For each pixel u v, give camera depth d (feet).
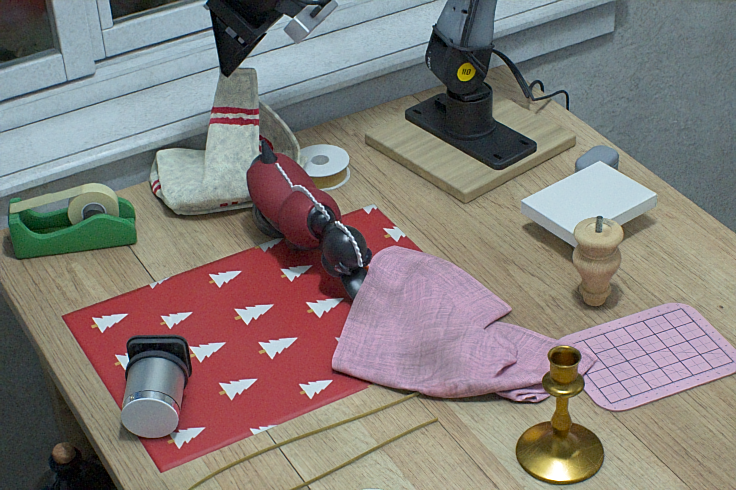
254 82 5.912
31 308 5.599
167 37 6.662
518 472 4.779
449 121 6.279
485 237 5.839
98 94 6.481
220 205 6.055
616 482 4.723
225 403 5.112
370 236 5.878
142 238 5.939
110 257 5.844
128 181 6.353
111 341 5.416
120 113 6.428
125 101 6.510
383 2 7.007
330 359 5.277
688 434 4.885
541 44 7.160
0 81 6.238
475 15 5.929
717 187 8.480
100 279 5.728
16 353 6.570
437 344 5.227
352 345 5.295
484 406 5.041
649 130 7.932
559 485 4.723
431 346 5.235
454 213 5.983
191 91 6.556
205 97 6.507
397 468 4.818
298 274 5.695
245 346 5.357
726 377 5.105
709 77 7.956
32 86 6.327
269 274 5.703
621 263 5.661
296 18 5.486
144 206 6.126
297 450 4.908
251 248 5.849
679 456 4.805
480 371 5.120
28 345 6.581
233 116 5.938
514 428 4.946
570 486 4.718
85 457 6.469
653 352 5.215
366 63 6.691
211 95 6.519
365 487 4.755
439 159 6.211
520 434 4.922
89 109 6.468
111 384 5.220
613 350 5.233
